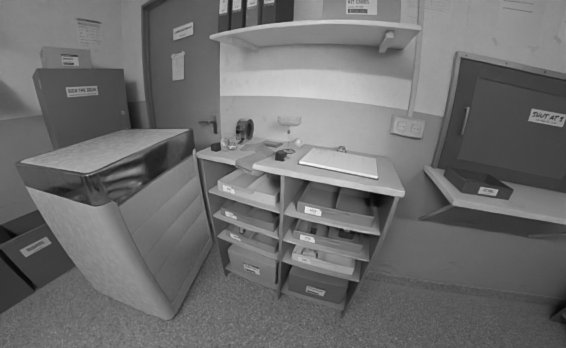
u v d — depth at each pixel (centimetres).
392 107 78.5
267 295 106.4
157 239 76.2
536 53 43.2
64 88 78.0
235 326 84.5
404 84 72.7
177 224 94.1
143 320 76.2
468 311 79.8
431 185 82.6
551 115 45.9
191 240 109.0
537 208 40.8
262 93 99.8
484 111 59.4
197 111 128.4
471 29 51.9
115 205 52.9
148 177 71.2
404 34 50.5
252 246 97.1
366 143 89.1
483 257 80.5
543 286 67.0
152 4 106.1
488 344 59.4
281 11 64.1
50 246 79.0
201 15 100.0
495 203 45.9
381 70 74.5
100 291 80.6
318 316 92.9
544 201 44.9
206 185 88.5
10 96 65.8
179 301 88.1
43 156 55.1
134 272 60.8
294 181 84.3
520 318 66.0
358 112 85.5
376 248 66.0
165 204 83.8
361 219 68.0
